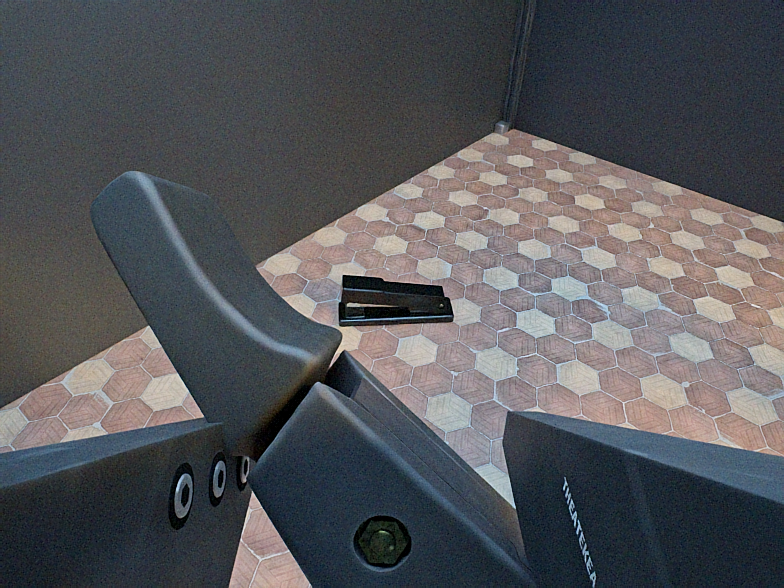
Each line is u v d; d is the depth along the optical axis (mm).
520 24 885
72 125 443
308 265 681
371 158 758
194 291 87
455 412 517
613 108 870
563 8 845
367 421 90
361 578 89
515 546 97
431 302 594
